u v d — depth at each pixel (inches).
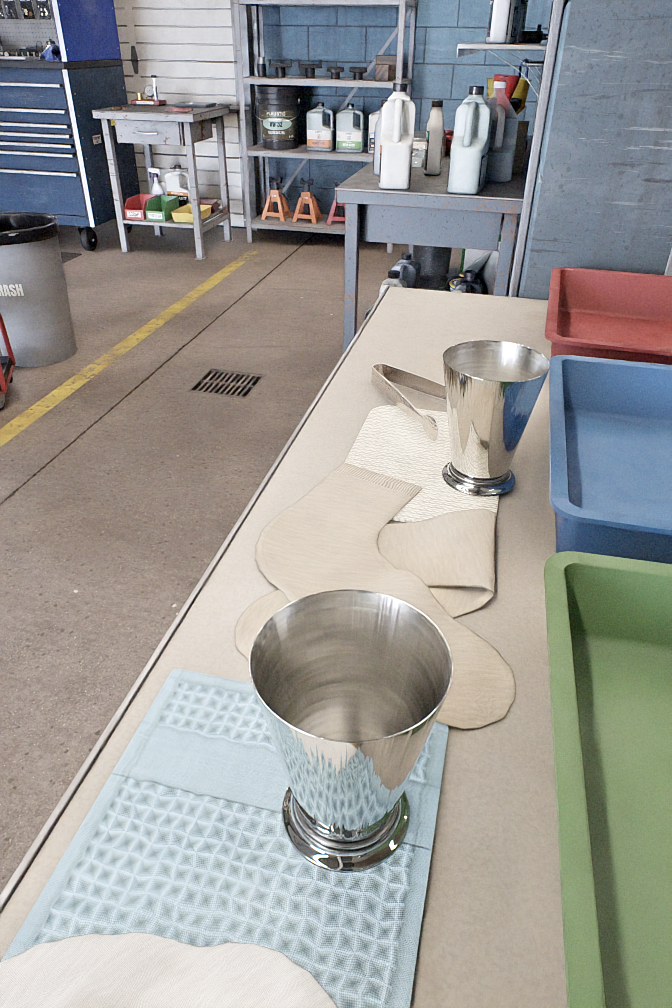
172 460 100.16
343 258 191.09
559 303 38.59
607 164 36.59
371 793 11.24
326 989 11.16
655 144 35.59
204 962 11.37
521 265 46.74
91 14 171.73
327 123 198.08
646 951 11.65
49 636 70.85
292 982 11.14
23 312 121.21
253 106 198.95
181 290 165.83
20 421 109.54
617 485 23.75
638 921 12.05
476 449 22.25
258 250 197.04
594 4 33.11
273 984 11.12
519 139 98.58
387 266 185.03
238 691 16.20
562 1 38.56
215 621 18.27
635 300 37.56
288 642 12.53
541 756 14.97
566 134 36.29
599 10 33.19
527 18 173.93
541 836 13.47
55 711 63.07
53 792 56.37
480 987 11.32
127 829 13.37
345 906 12.22
